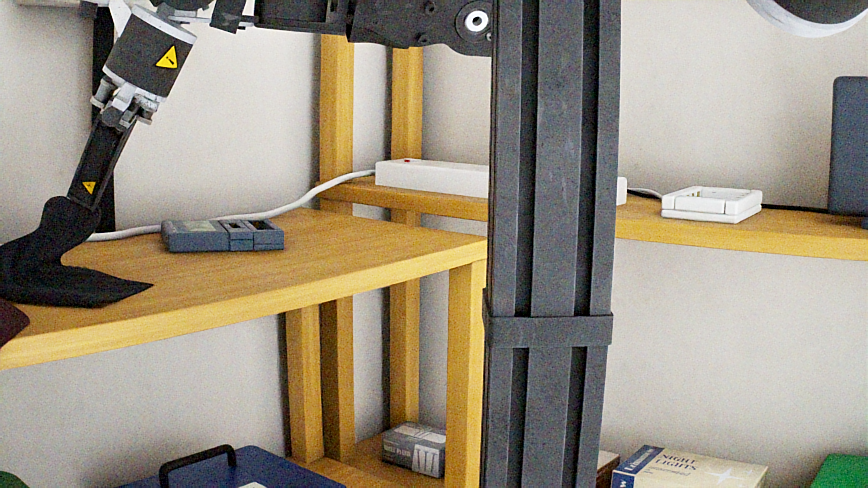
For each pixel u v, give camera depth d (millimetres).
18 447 723
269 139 1016
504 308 419
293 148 1048
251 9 988
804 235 693
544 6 416
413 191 982
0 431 708
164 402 883
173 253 733
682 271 959
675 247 966
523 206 427
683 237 764
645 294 988
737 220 759
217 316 583
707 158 943
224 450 792
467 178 954
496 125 425
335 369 1040
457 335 853
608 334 418
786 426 869
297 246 796
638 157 996
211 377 940
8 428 716
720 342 927
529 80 426
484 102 1128
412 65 1143
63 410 773
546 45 416
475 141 1137
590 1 425
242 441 975
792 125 881
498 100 417
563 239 418
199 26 927
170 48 601
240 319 600
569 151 418
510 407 429
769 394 885
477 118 1135
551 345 417
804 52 872
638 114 996
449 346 860
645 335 986
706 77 944
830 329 845
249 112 990
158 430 873
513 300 419
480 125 1132
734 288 919
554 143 417
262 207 1008
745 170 915
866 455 804
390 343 1162
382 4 626
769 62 897
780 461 870
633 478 837
